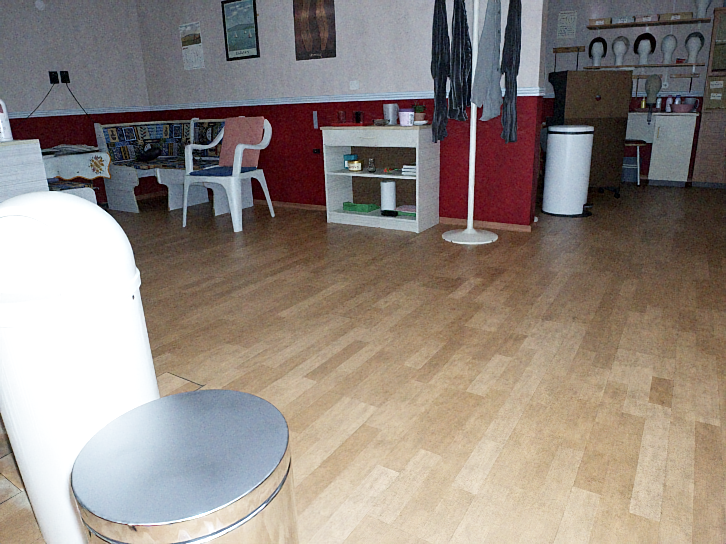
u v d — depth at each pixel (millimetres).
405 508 1154
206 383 1716
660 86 4915
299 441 1403
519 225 3564
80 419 940
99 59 4811
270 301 2428
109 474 640
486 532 1078
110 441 707
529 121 3328
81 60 4666
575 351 1848
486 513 1129
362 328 2104
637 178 5229
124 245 989
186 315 2293
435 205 3778
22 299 861
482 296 2403
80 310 890
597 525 1079
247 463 657
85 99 4761
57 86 4520
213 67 4699
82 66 4684
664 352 1811
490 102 3076
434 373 1736
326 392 1642
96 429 961
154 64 5128
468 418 1480
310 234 3667
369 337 2021
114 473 642
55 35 4427
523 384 1647
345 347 1944
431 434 1415
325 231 3740
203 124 4745
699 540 1021
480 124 3511
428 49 3553
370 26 3737
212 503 590
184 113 5090
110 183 4806
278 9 4128
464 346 1919
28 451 949
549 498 1164
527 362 1784
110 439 711
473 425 1447
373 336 2028
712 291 2361
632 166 5506
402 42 3641
